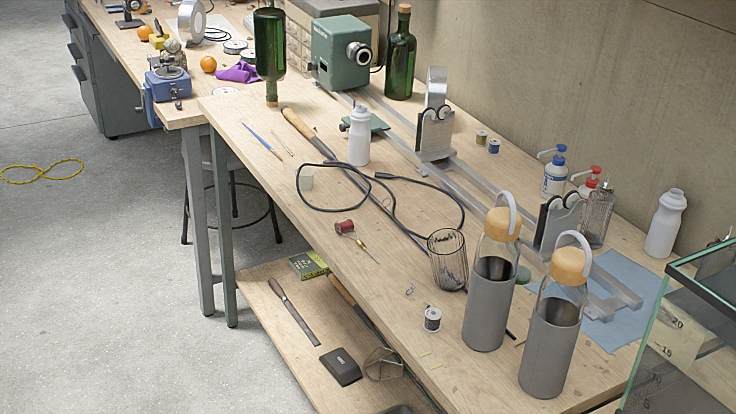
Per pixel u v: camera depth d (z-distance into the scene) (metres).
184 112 1.945
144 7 2.575
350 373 1.866
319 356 1.928
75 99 3.666
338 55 1.857
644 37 1.348
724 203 1.282
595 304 1.224
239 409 2.031
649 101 1.373
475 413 1.036
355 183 1.560
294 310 2.079
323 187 1.539
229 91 2.020
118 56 2.295
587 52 1.481
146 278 2.497
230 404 2.045
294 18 2.143
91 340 2.232
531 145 1.704
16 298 2.378
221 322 2.328
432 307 1.178
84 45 3.038
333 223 1.426
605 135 1.492
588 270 0.937
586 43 1.477
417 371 1.125
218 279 2.298
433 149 1.626
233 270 2.187
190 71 2.182
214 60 2.158
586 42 1.476
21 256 2.566
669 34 1.298
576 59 1.512
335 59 1.858
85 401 2.029
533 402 1.059
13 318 2.297
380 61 2.238
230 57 2.292
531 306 1.242
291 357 1.937
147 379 2.109
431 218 1.459
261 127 1.762
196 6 2.310
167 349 2.215
